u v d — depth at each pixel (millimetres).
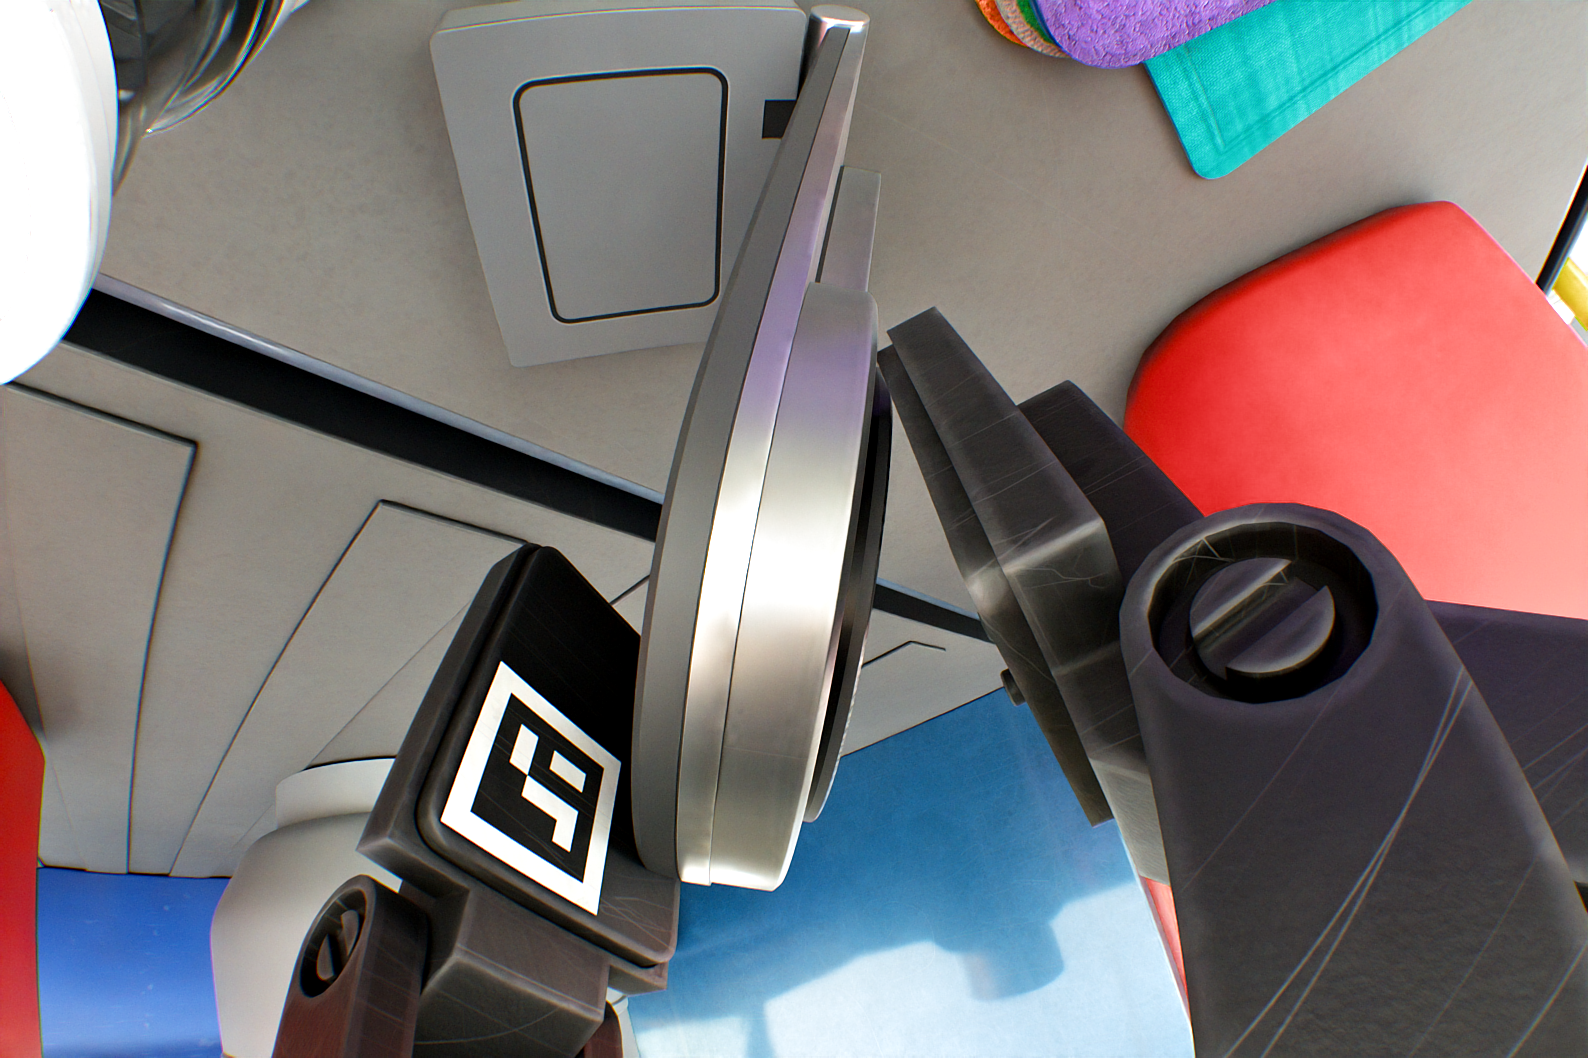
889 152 139
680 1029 873
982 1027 643
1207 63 127
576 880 51
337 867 313
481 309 142
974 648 551
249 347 128
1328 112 147
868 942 749
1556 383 139
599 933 50
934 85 126
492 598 62
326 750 360
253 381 144
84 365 104
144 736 270
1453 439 152
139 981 494
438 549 217
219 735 297
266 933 274
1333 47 125
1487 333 153
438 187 112
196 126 78
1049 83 130
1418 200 188
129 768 292
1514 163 174
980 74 125
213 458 148
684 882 934
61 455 116
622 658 74
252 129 85
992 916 676
